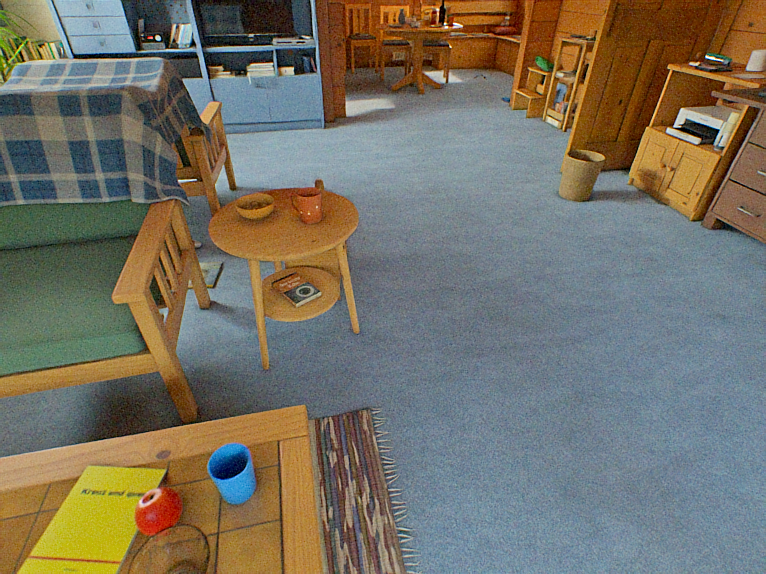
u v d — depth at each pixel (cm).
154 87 164.1
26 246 146.1
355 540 108.4
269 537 67.3
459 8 659.7
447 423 137.6
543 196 280.6
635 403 143.9
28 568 63.3
